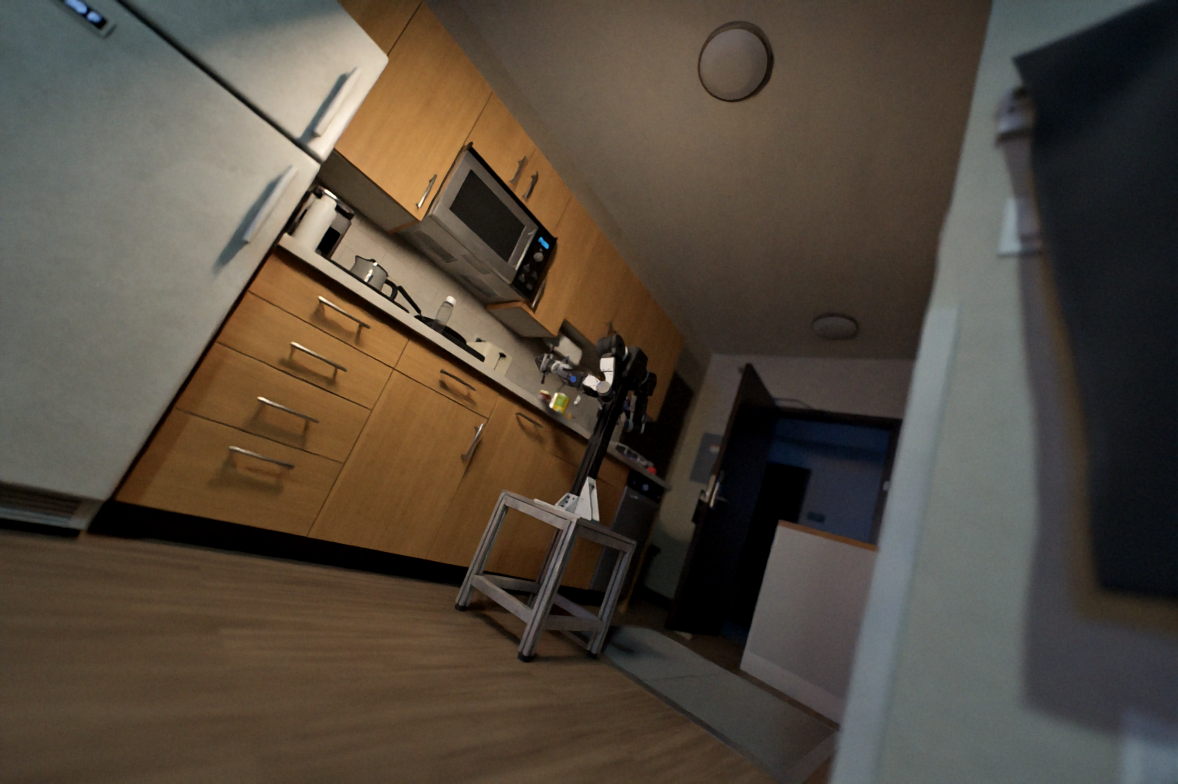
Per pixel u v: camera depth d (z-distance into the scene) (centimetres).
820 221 250.9
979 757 50.2
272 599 108.7
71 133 87.8
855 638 222.0
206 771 55.3
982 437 62.1
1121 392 46.4
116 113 91.9
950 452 63.6
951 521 60.3
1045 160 67.1
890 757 54.5
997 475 59.4
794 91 192.0
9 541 88.7
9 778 45.7
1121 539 41.7
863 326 323.9
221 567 115.3
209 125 102.6
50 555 89.5
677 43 191.4
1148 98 59.2
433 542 170.7
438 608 150.4
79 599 79.2
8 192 83.2
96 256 92.3
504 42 220.6
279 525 130.6
